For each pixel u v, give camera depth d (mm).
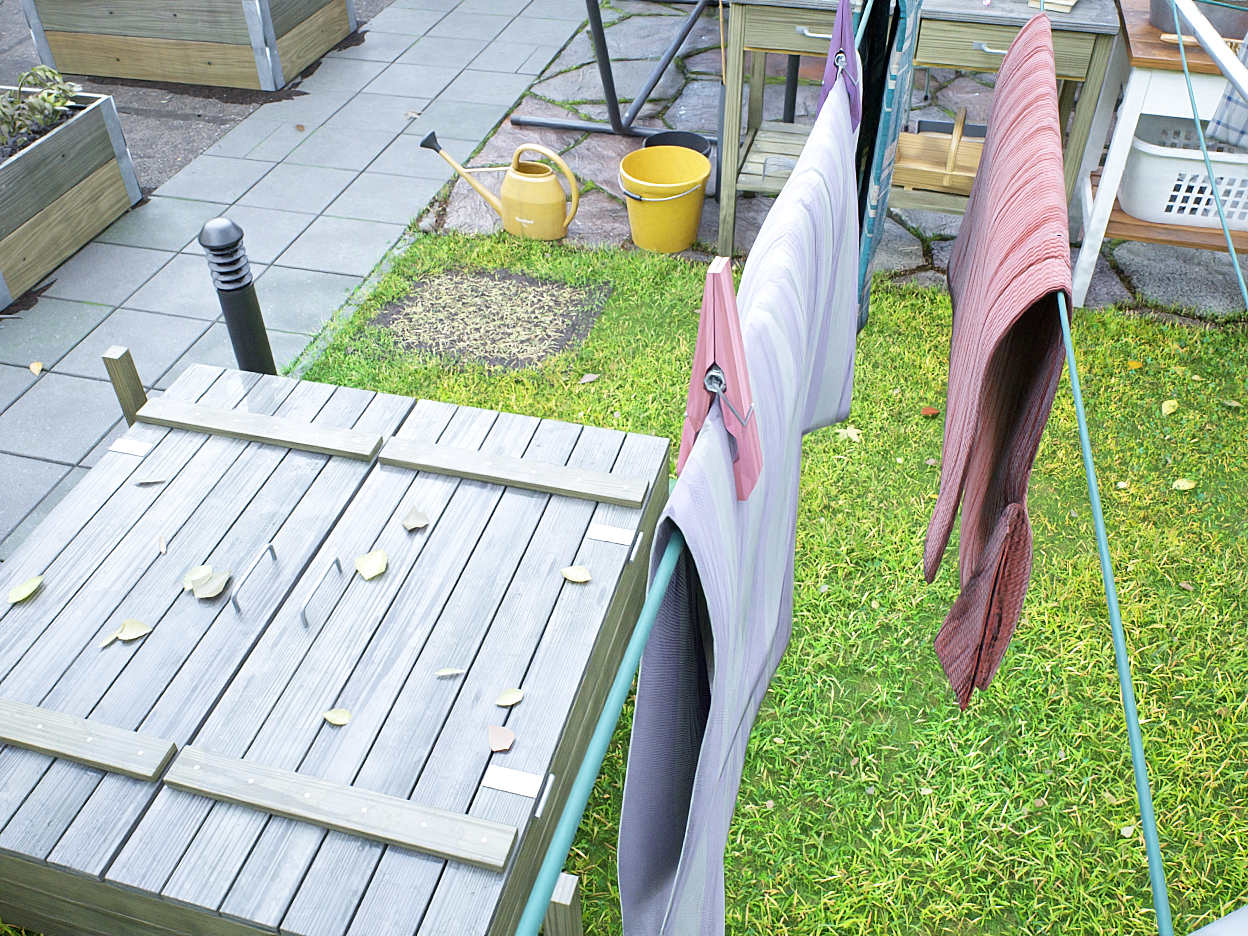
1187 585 2462
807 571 2530
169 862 1644
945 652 809
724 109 3607
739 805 2057
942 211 3283
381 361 3159
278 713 1850
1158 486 2728
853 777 2119
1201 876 1947
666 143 3871
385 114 4514
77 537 2179
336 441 2361
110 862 1654
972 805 2044
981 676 839
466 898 1597
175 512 2231
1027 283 654
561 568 2097
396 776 1755
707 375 304
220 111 4572
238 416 2432
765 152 3577
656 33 5177
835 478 2745
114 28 4714
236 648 1959
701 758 314
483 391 3056
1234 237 3143
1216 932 285
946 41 2949
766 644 510
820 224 476
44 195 3512
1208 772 2086
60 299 3482
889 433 2905
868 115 1250
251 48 4606
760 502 366
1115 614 385
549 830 1854
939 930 1883
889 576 2498
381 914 1580
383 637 1974
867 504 2692
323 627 2004
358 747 1797
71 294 3494
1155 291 3413
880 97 1001
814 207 465
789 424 391
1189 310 3282
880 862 1984
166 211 3909
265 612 2023
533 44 5091
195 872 1631
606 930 1882
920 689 2274
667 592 302
